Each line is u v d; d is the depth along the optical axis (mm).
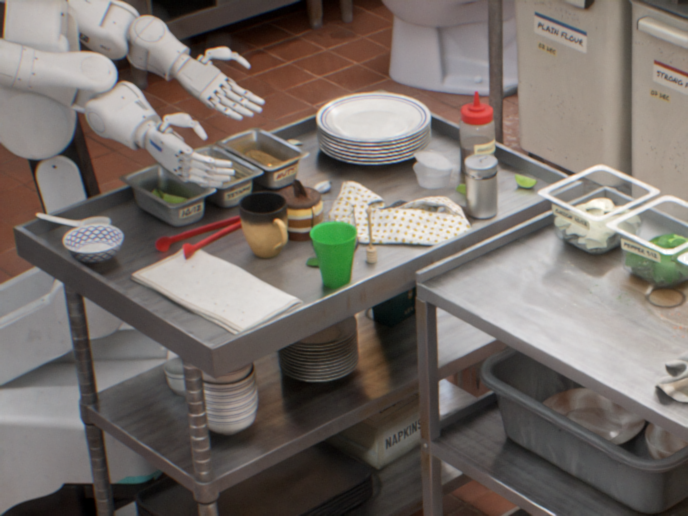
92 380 3803
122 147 5933
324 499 3997
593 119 5461
